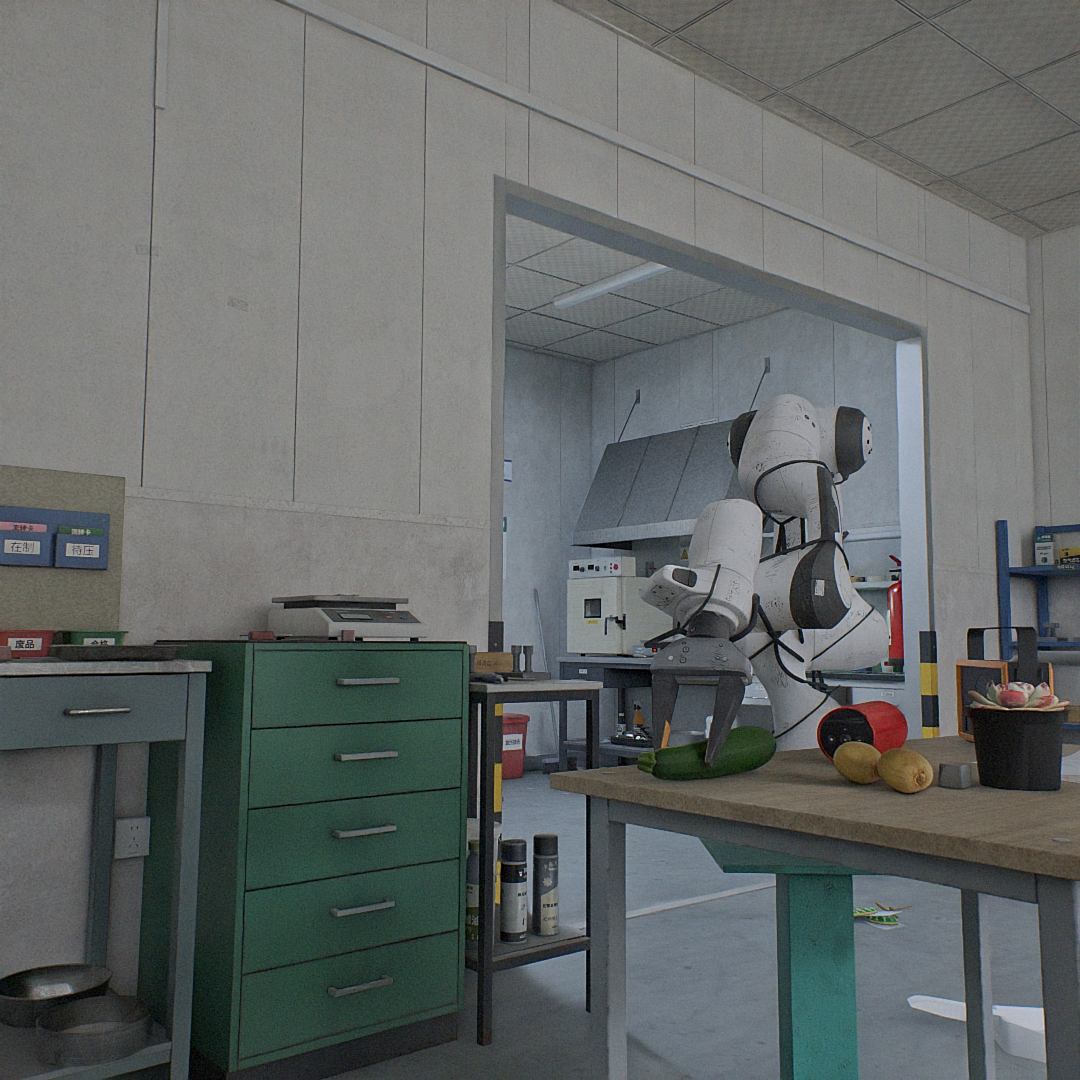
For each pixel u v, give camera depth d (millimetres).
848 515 6307
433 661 2453
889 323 4714
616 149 3687
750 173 4157
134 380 2565
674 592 1266
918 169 4788
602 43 3678
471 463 3192
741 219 4102
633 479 7148
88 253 2519
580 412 8034
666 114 3865
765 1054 2378
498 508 3242
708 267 4001
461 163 3248
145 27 2648
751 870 1565
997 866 828
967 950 1703
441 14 3239
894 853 931
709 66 3944
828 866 1565
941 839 862
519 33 3436
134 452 2553
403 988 2344
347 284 2961
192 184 2694
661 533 6689
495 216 3315
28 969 2248
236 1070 2095
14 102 2441
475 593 3167
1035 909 3714
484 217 3291
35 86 2472
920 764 1082
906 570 4851
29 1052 1960
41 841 2366
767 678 1731
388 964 2325
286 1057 2183
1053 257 5489
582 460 8012
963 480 5034
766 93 4135
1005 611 5116
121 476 2529
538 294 6512
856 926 3452
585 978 2892
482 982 2423
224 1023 2113
